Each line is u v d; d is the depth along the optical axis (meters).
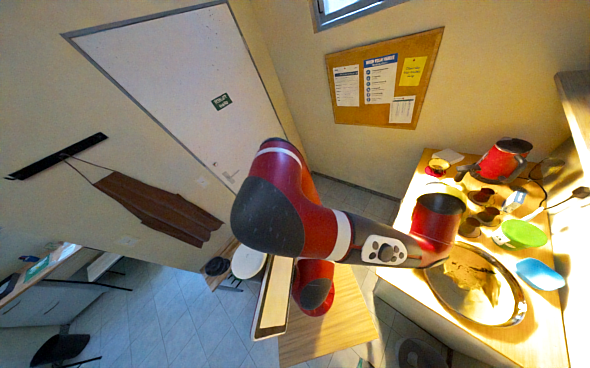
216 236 1.551
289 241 0.195
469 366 0.811
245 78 1.316
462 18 0.683
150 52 0.875
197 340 1.482
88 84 0.753
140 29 0.825
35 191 0.730
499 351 0.497
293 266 0.468
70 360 1.690
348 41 0.990
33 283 1.659
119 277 2.291
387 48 0.885
